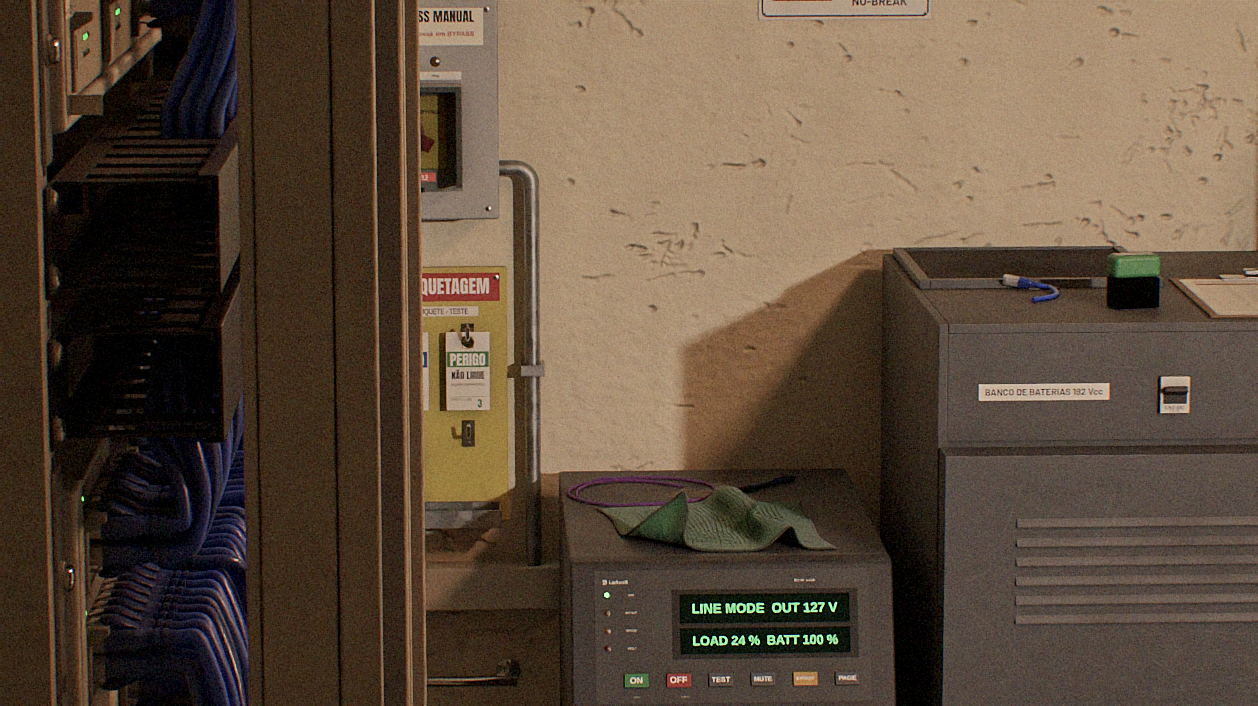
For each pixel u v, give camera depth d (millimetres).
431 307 5071
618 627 4490
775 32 5041
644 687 4477
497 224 5068
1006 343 4445
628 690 4477
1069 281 4726
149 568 1602
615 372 5110
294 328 1395
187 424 1487
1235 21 5066
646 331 5103
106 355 1636
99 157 1525
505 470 5115
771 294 5102
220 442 1461
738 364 5116
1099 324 4446
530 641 5170
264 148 1383
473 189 4938
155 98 1780
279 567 1410
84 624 1476
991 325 4441
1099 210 5102
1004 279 4709
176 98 1594
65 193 1479
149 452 1628
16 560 1422
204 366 1534
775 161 5071
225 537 1684
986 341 4444
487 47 4907
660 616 4495
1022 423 4463
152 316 1491
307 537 1408
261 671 1418
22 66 1390
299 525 1408
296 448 1402
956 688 4451
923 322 4591
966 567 4426
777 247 5091
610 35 5031
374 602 1414
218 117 1594
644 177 5066
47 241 1419
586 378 5110
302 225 1388
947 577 4427
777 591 4506
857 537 4642
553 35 5028
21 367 1409
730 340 5110
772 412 5130
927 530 4568
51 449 1432
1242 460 4419
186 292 1555
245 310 1394
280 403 1399
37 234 1401
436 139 4921
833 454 5144
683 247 5085
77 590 1463
